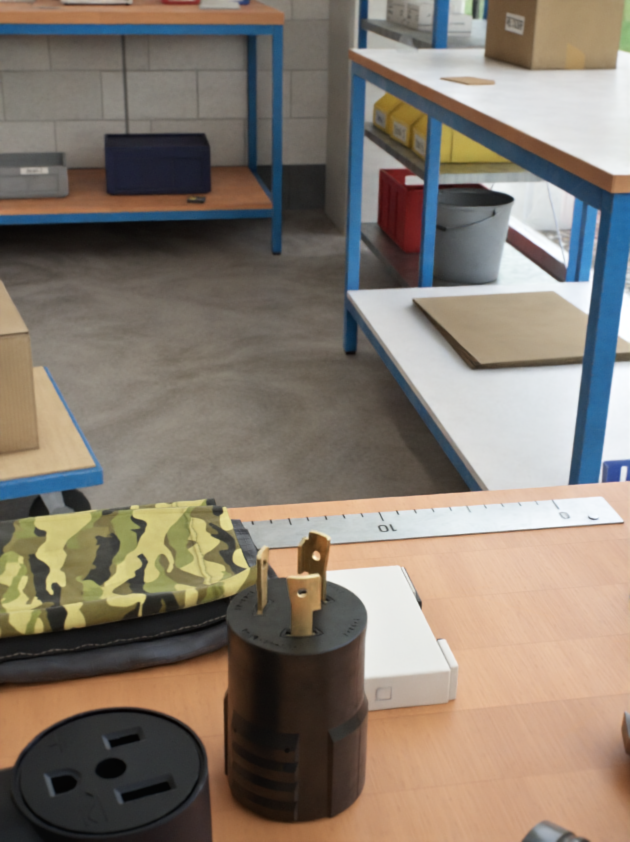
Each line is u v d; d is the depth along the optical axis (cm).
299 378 318.6
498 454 226.9
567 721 46.3
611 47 267.6
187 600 49.4
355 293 325.7
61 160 454.8
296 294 391.7
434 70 261.7
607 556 58.7
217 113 486.7
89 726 37.1
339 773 40.4
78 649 48.7
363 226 432.8
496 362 269.1
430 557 58.3
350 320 332.2
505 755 44.4
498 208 353.5
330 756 40.0
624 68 272.5
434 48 319.6
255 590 41.6
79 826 33.0
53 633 48.8
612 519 62.1
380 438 282.0
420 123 364.0
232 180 468.1
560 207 501.5
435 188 335.4
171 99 481.0
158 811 33.6
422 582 56.0
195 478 259.8
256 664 38.7
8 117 472.3
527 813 41.5
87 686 47.9
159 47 472.0
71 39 464.7
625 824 41.0
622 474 219.5
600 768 43.8
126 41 468.7
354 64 302.7
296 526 60.8
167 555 55.4
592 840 40.3
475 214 353.4
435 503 63.8
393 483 259.2
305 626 38.8
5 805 33.8
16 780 34.9
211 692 47.7
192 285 399.4
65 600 51.6
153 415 292.8
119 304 378.0
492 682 48.7
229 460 268.9
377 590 52.1
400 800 42.0
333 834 40.3
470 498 64.4
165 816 33.5
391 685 46.3
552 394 256.9
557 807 41.8
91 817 33.3
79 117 477.3
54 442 230.8
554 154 171.1
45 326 356.1
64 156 446.0
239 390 309.6
